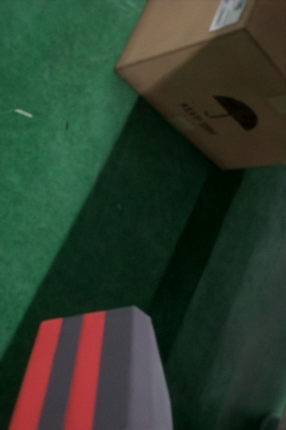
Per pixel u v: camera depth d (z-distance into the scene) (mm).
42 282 1088
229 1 1020
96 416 65
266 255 1509
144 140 1249
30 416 67
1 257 1036
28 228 1070
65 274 1120
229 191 1420
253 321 1473
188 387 1327
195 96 1166
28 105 1073
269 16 989
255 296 1479
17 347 1056
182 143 1321
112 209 1193
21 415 68
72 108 1133
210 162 1379
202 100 1169
